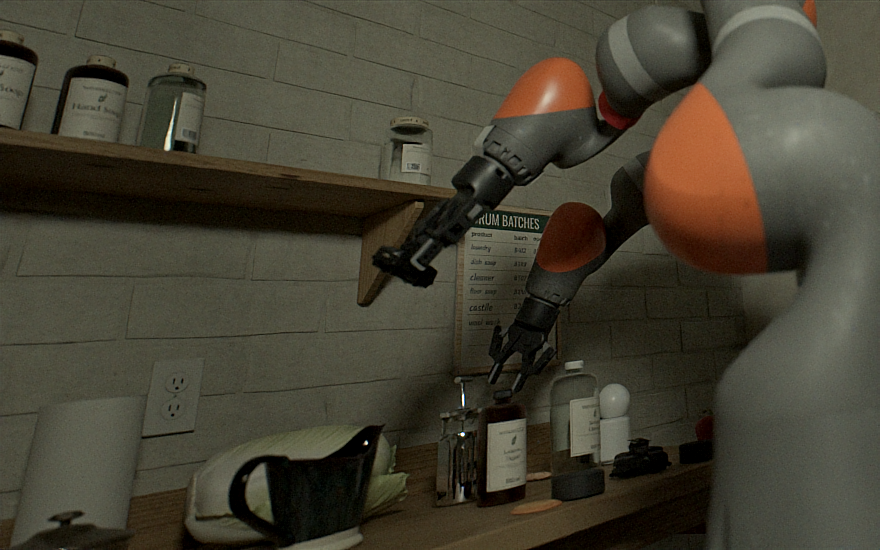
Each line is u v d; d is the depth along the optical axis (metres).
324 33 1.565
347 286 1.458
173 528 1.116
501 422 1.163
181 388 1.179
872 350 0.550
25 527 0.910
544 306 1.408
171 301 1.210
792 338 0.556
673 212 0.597
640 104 1.057
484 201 1.011
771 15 0.808
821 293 0.571
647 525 1.202
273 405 1.290
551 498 1.085
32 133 0.964
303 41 1.522
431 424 1.518
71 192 1.143
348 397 1.397
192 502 1.013
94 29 1.228
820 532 0.484
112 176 1.100
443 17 1.839
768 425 0.525
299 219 1.415
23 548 0.780
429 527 1.006
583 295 1.965
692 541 2.045
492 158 1.036
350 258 1.475
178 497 1.131
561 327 1.875
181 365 1.189
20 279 1.071
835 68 2.607
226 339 1.262
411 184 1.401
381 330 1.490
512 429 1.168
